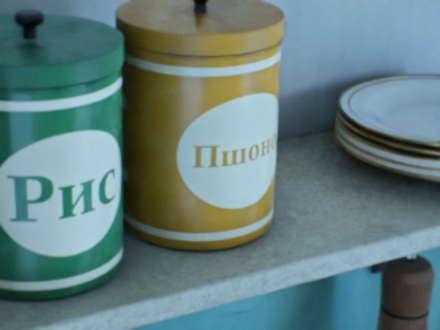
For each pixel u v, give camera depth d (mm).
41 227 660
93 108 650
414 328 994
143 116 723
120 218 708
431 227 795
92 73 639
